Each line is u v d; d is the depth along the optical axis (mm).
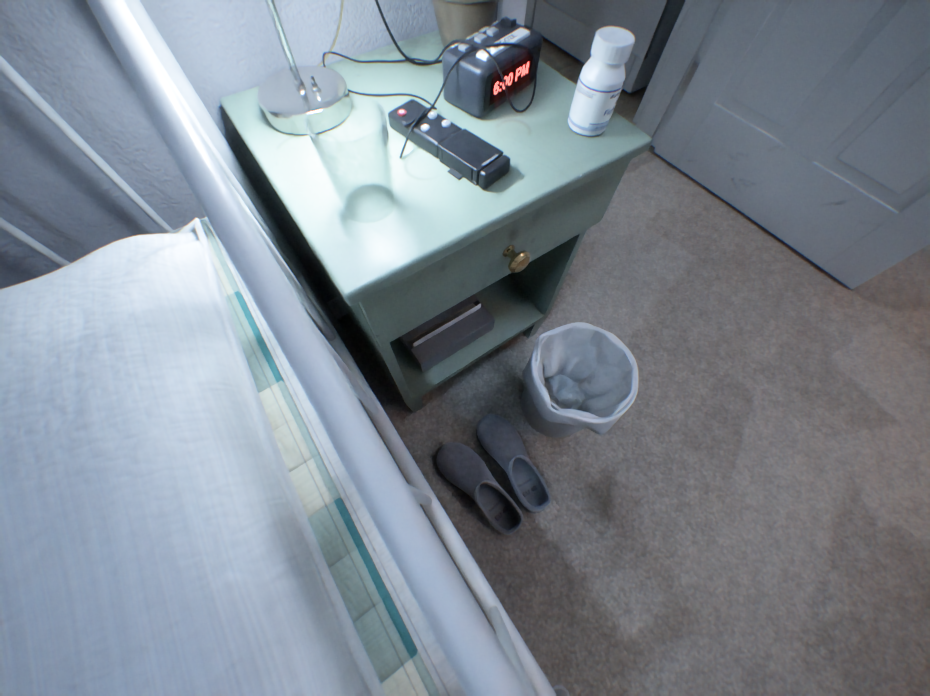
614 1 1379
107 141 451
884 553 768
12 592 208
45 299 295
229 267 482
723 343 1001
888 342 1013
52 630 201
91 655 194
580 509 800
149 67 222
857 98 865
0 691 191
